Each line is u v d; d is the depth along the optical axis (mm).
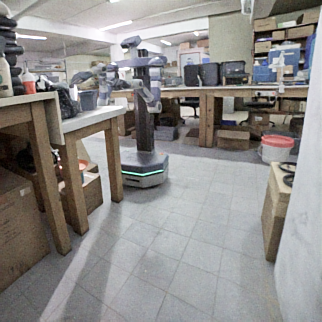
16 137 1822
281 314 674
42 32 4286
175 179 1853
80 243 1149
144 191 1703
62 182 1439
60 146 1095
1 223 833
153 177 1709
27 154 1500
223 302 724
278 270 730
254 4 3074
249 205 1314
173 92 2685
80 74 1407
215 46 4913
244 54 4548
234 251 958
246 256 916
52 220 991
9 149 1795
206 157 2275
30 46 6996
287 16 3850
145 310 727
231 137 2304
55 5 3624
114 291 822
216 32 4806
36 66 8179
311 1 3332
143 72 1782
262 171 1765
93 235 1215
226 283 797
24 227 935
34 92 859
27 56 7770
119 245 1114
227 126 2677
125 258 1012
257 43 3957
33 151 921
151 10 4390
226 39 4709
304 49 3548
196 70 2635
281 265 701
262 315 674
